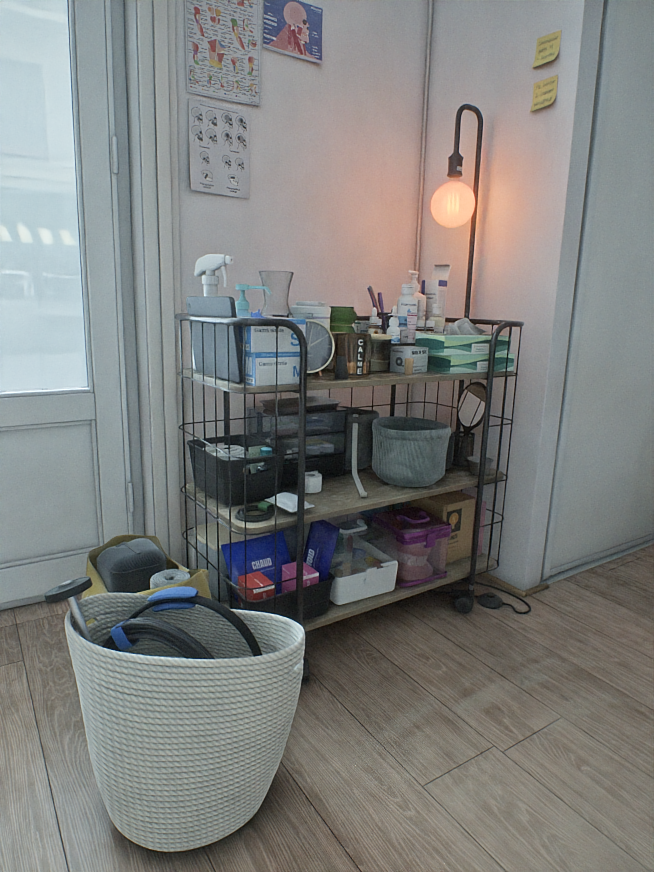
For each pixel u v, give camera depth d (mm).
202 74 1485
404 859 889
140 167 1455
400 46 1790
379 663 1392
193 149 1509
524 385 1667
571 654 1443
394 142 1849
